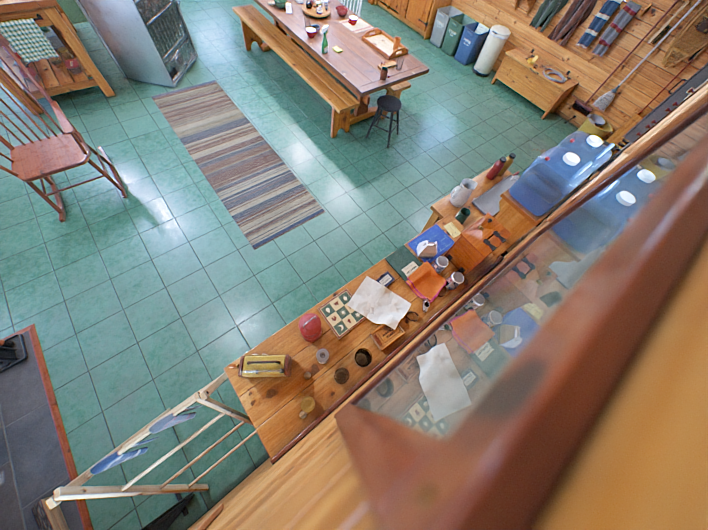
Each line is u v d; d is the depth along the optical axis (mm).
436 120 3710
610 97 3542
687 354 102
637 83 3358
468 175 3261
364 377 1219
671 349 110
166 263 2280
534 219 1690
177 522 1558
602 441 97
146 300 2119
